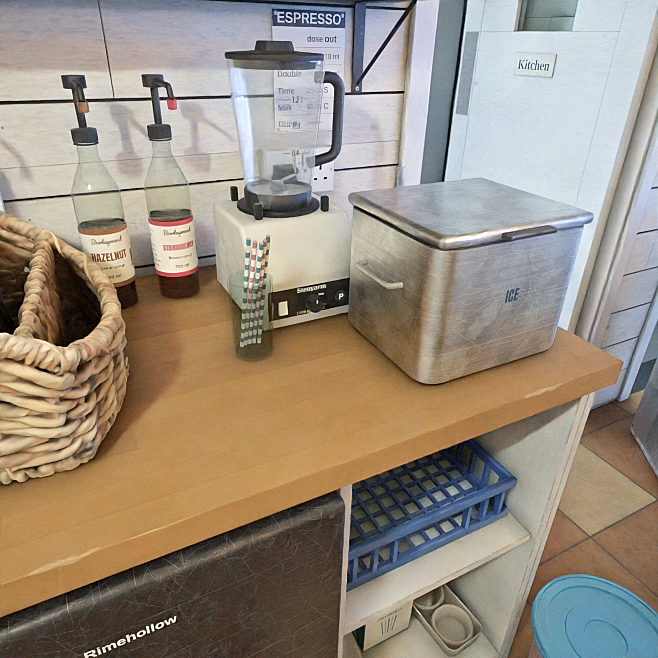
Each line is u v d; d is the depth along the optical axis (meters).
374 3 0.998
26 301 0.575
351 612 0.843
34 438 0.521
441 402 0.681
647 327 2.014
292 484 0.558
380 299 0.742
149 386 0.699
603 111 1.595
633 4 1.453
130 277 0.877
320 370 0.741
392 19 1.028
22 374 0.482
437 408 0.670
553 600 1.095
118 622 0.508
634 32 1.466
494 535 0.981
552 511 0.957
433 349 0.674
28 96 0.814
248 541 0.549
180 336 0.817
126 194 0.944
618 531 1.605
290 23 0.942
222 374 0.727
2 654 0.459
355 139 1.106
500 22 1.885
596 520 1.641
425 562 0.927
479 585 1.176
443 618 1.227
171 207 0.918
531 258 0.675
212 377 0.721
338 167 1.117
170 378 0.717
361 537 0.958
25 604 0.465
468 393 0.700
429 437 0.635
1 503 0.521
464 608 1.216
